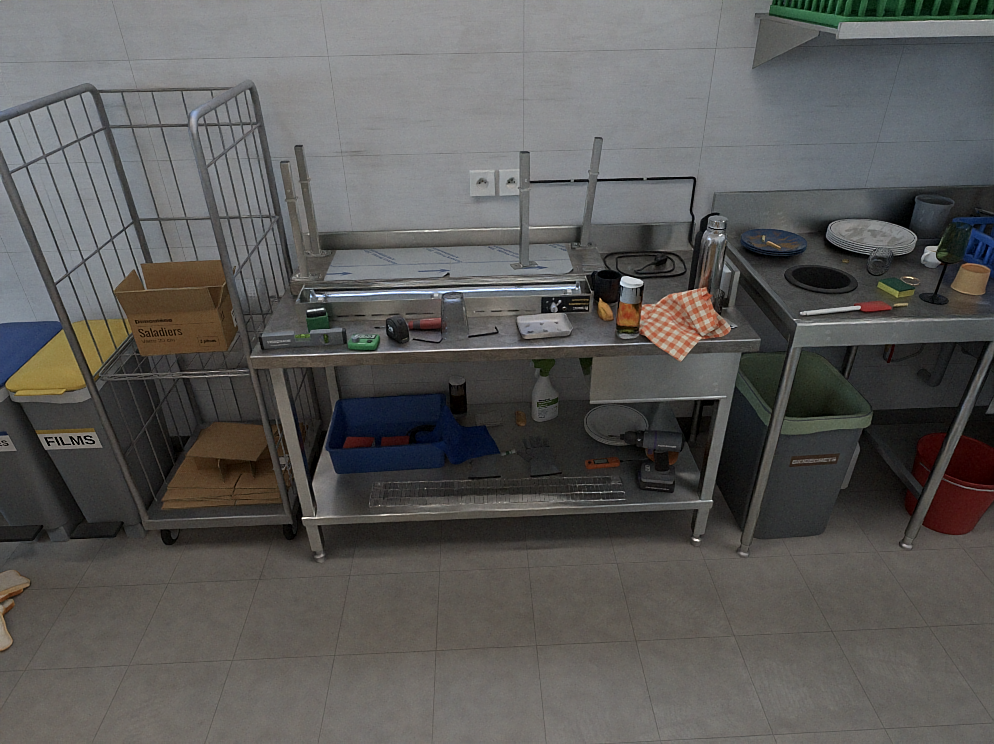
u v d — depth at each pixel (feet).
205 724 5.897
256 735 5.808
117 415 7.137
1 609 6.674
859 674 6.220
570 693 6.099
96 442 6.930
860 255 7.182
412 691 6.136
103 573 7.369
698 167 7.433
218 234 5.626
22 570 7.421
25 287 7.823
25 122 6.870
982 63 6.988
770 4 6.605
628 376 6.186
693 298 6.080
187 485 7.620
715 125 7.200
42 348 7.124
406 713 5.958
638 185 7.510
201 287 6.292
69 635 6.696
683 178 7.450
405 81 6.827
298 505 7.628
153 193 7.312
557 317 6.337
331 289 6.670
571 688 6.140
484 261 7.188
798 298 6.313
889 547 7.536
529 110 7.031
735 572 7.262
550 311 6.434
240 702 6.068
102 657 6.479
